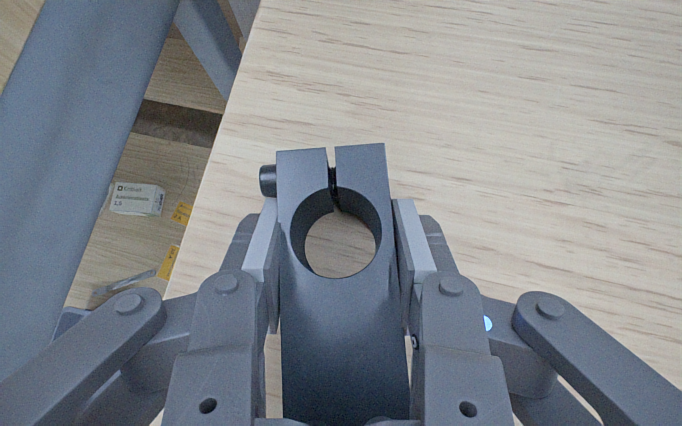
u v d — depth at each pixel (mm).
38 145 216
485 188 138
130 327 73
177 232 802
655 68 146
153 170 839
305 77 153
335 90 151
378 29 157
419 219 107
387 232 104
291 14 161
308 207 116
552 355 69
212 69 428
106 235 809
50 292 246
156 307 77
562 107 144
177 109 1120
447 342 69
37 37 202
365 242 136
